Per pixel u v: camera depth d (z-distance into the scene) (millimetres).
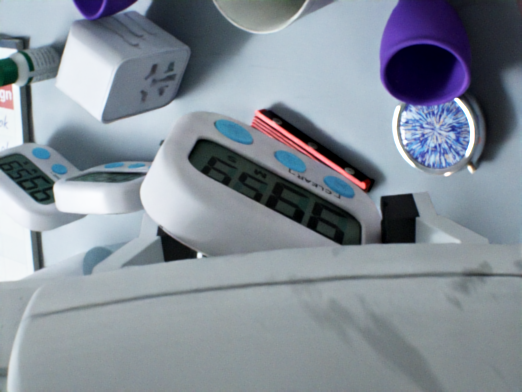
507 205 450
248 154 277
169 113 567
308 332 86
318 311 87
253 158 277
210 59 536
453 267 92
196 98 551
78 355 87
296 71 503
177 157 250
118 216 620
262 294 89
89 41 500
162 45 524
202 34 535
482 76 439
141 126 584
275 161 282
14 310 211
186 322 88
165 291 92
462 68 425
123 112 524
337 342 85
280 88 513
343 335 86
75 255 645
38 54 596
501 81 434
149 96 536
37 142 651
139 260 247
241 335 86
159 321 88
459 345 85
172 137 263
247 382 85
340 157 502
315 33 489
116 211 524
